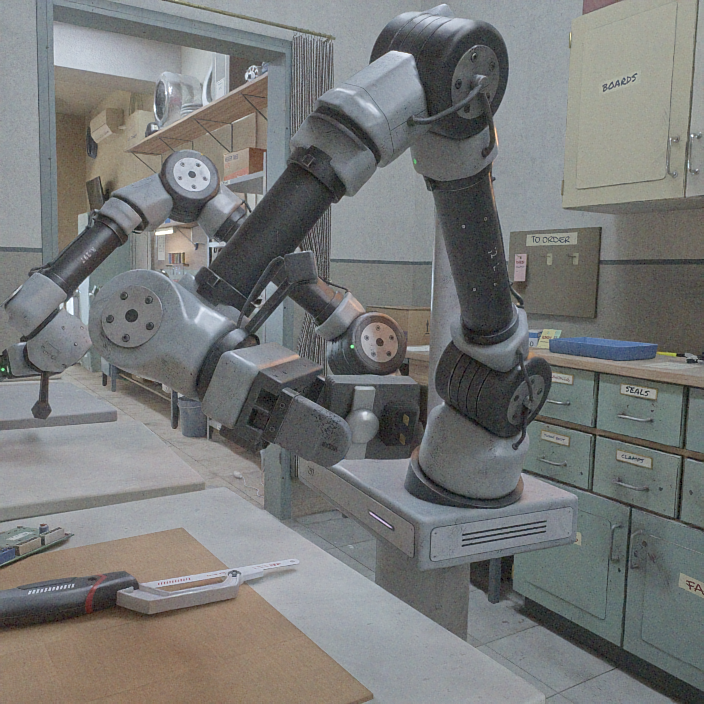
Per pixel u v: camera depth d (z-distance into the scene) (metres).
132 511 0.903
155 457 1.186
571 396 2.178
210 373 0.534
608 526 2.076
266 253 0.637
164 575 0.704
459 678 0.542
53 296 1.150
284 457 3.276
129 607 0.622
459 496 1.026
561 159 2.739
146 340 0.541
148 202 1.249
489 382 0.957
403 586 1.189
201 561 0.740
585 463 2.142
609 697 1.955
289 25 3.078
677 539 1.891
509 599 2.540
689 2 1.961
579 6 2.640
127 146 6.781
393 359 1.352
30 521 0.859
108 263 7.887
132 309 0.548
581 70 2.280
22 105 2.551
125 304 0.549
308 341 3.204
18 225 2.584
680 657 1.894
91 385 7.046
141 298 0.548
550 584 2.276
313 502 3.395
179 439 4.857
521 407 0.985
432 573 1.177
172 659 0.552
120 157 8.290
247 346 0.551
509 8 2.941
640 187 2.114
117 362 0.546
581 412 2.147
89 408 1.578
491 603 2.505
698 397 1.825
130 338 0.543
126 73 6.129
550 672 2.073
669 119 2.024
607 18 2.189
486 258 0.840
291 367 0.550
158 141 6.259
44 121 2.590
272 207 0.639
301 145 0.651
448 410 1.051
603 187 2.226
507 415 0.970
